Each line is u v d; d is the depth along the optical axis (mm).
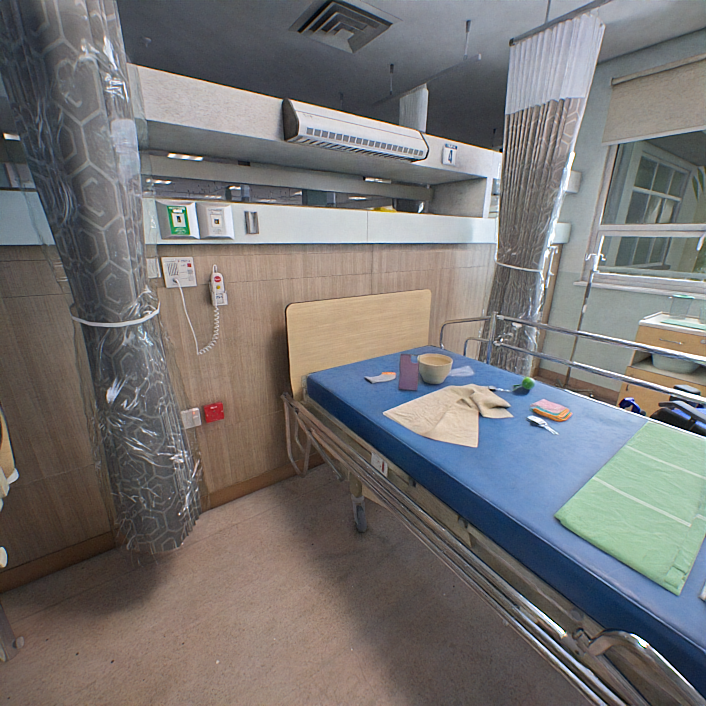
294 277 1722
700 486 923
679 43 2323
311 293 1803
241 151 1656
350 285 1930
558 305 3308
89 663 1149
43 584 1407
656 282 2712
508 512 857
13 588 1383
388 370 1740
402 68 2848
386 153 1689
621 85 2585
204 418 1657
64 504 1412
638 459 1036
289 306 1619
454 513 1007
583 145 2894
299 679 1118
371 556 1558
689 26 2203
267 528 1700
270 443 1917
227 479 1823
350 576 1464
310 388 1652
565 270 3197
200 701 1060
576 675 707
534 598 849
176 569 1483
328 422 1644
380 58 2691
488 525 896
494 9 2084
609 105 2665
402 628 1270
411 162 1882
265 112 1403
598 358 3109
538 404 1355
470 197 2405
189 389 1577
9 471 941
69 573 1455
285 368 1838
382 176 2317
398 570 1493
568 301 3227
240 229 1474
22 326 1186
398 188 2458
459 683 1112
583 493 895
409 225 2004
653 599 645
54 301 1217
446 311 2472
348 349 1894
